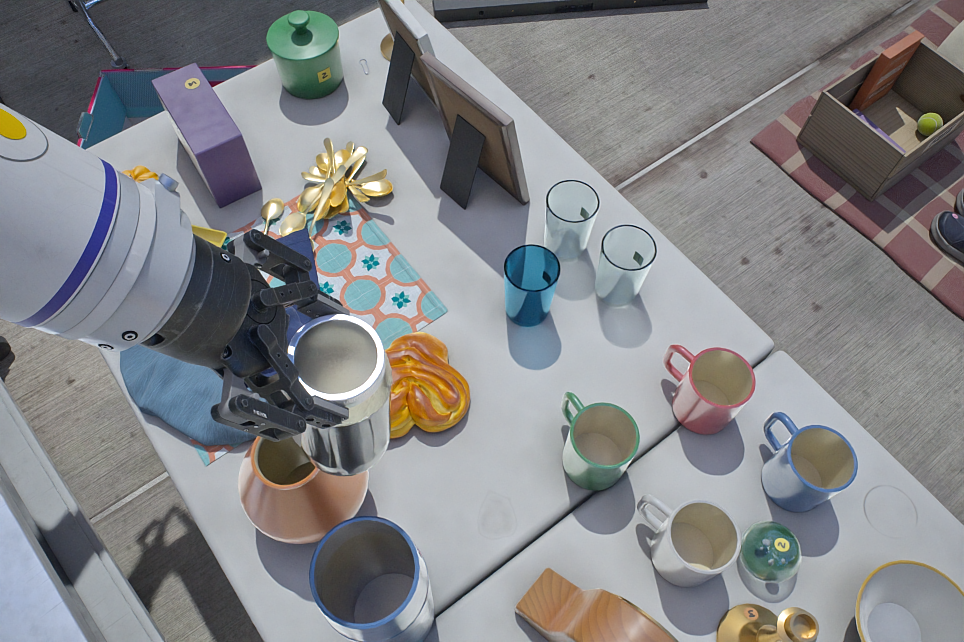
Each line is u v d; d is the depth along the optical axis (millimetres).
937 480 1690
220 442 933
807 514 911
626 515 909
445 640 839
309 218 1115
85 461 1694
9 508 1083
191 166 1164
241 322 461
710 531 874
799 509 896
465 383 974
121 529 1621
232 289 454
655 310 1047
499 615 852
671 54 2345
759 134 2175
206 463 934
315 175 1140
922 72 2144
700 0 2451
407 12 1033
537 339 1023
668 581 867
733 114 2229
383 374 570
